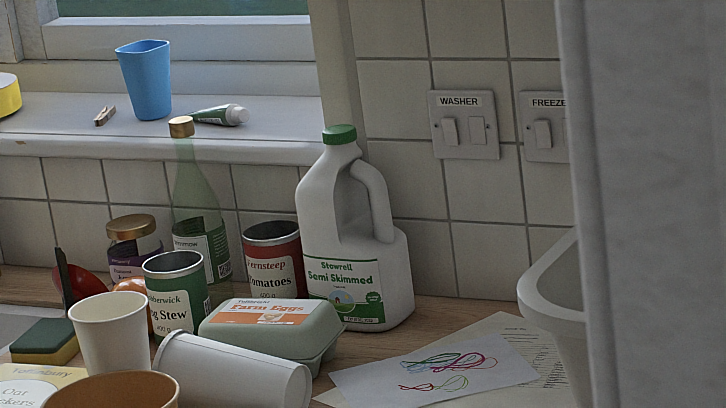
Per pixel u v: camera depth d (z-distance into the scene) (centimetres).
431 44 219.7
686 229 60.4
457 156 222.2
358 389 208.1
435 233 228.5
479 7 215.0
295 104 251.1
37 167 255.5
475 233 225.8
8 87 262.9
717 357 61.5
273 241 227.9
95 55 270.9
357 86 226.9
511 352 212.0
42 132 254.3
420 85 222.3
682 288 61.3
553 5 210.5
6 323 250.1
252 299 219.7
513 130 218.5
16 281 257.9
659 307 61.9
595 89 60.2
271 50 256.1
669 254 61.0
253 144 235.3
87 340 202.9
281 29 254.1
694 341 61.7
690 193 59.9
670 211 60.5
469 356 212.7
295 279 230.3
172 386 198.7
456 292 230.2
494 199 222.9
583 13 60.2
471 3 215.3
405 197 228.8
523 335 216.7
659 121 59.6
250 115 248.7
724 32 56.2
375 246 220.7
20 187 258.2
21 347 225.2
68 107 265.5
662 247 61.1
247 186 239.6
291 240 228.9
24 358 225.5
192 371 203.2
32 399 206.2
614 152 60.7
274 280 229.5
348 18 224.1
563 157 215.5
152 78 249.9
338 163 219.4
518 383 204.0
